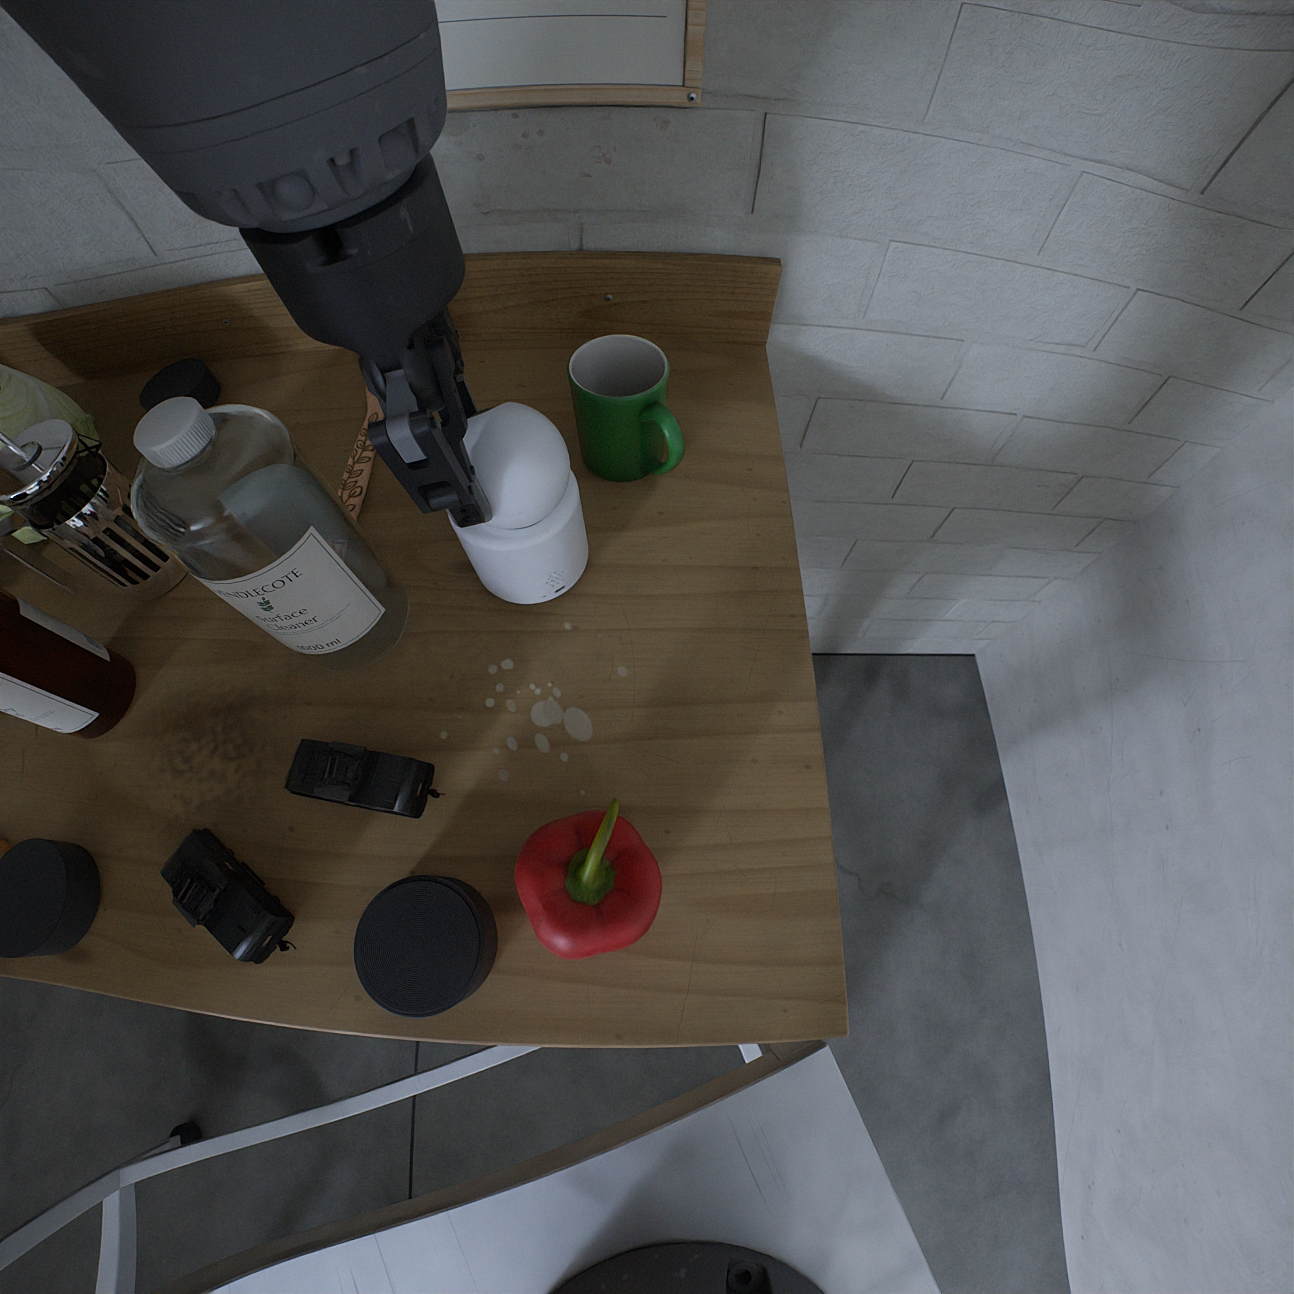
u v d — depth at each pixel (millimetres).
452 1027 299
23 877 283
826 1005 312
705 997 313
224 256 446
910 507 846
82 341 479
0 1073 874
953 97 347
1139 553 864
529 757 370
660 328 542
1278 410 583
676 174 419
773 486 477
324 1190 855
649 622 416
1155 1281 660
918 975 1078
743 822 357
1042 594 1100
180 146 106
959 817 1222
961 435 700
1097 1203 786
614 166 412
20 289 435
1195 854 729
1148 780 838
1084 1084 887
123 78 92
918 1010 1049
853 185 423
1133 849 859
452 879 321
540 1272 273
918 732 1306
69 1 82
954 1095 977
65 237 396
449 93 340
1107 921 902
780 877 343
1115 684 924
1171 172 369
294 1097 924
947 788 1250
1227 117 328
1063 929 1018
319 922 318
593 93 348
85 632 393
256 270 466
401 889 302
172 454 217
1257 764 635
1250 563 650
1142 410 633
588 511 458
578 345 550
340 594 322
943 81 337
